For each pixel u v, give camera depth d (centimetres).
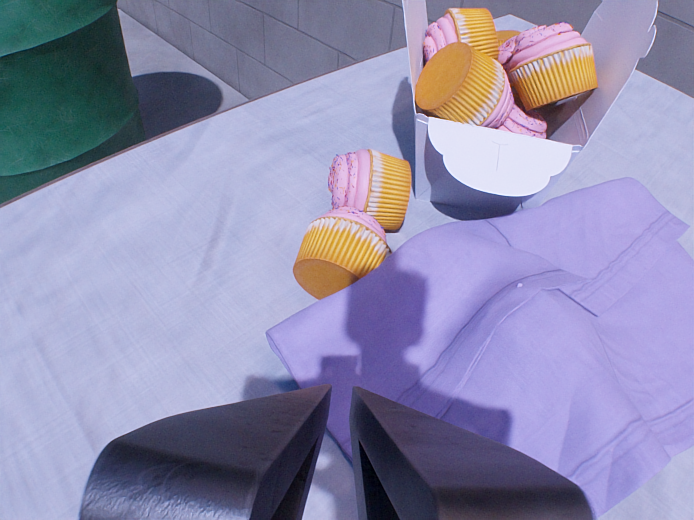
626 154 49.3
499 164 31.7
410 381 27.9
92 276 32.8
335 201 34.9
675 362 30.9
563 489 5.4
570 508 5.2
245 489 5.1
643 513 23.9
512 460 6.6
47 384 26.8
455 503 5.2
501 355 25.4
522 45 32.4
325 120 48.7
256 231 37.1
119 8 263.5
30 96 99.5
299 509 9.1
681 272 36.8
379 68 58.0
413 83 33.7
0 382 26.5
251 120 47.9
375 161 34.2
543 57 30.8
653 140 52.2
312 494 24.1
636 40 28.7
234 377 28.4
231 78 199.4
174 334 30.1
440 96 32.0
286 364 26.4
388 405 10.2
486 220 36.5
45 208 37.2
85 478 23.3
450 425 8.6
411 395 27.3
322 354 27.0
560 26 31.2
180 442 5.9
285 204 39.5
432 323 30.1
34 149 107.7
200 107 190.0
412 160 45.0
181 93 197.1
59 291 31.6
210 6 185.5
